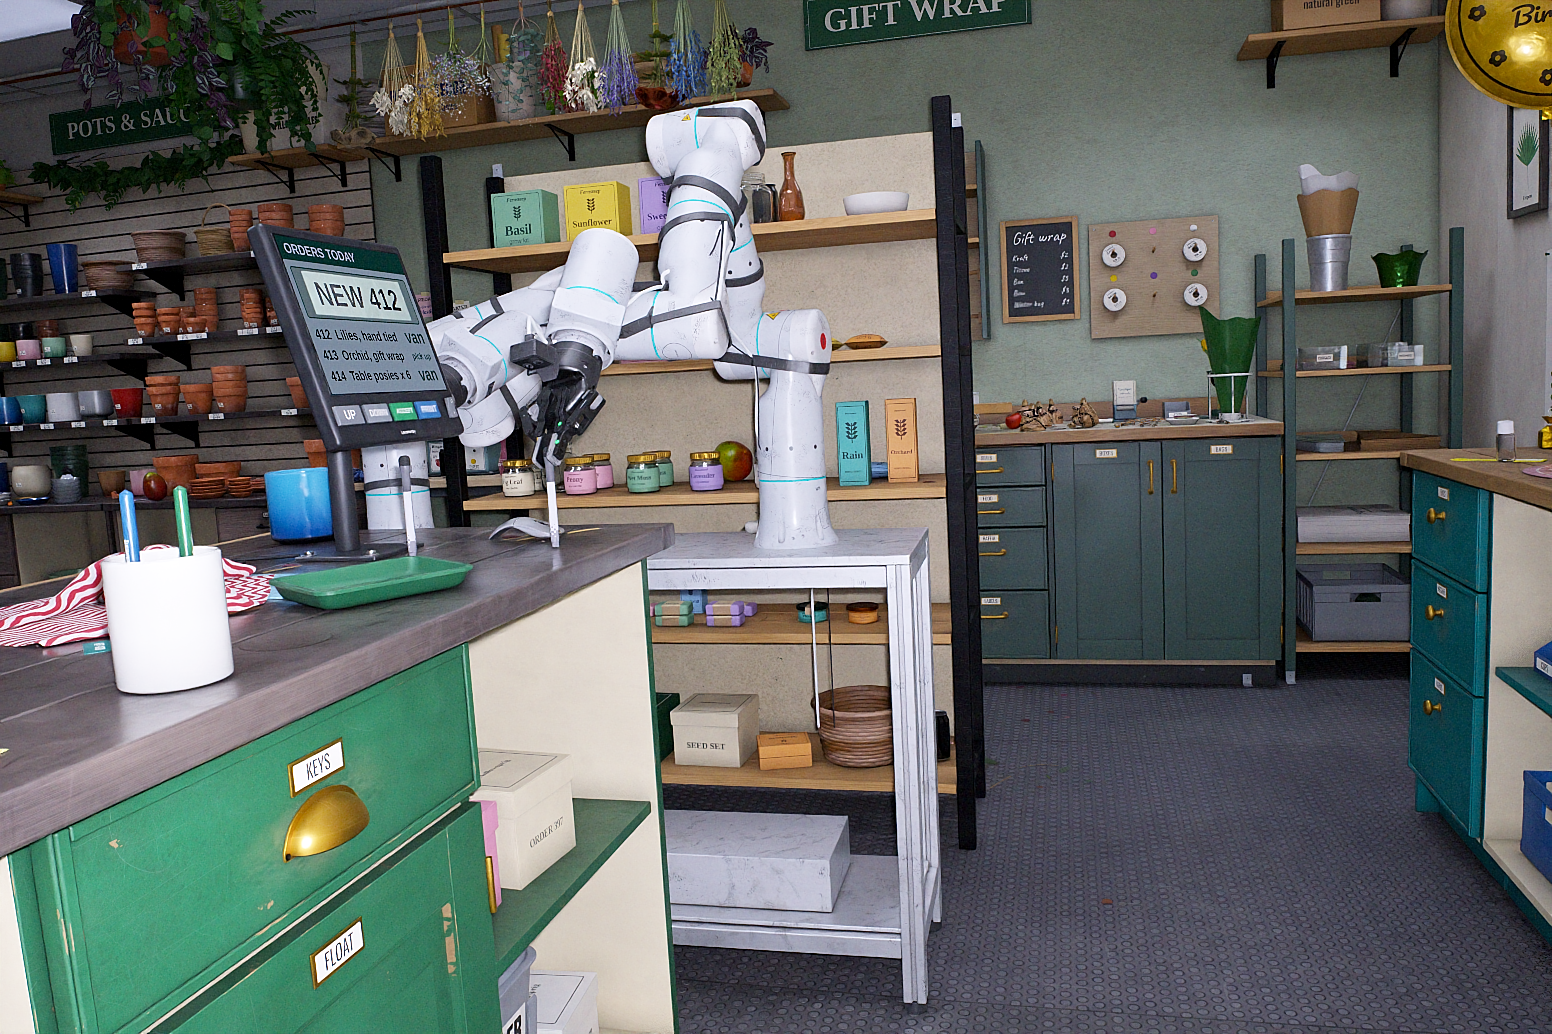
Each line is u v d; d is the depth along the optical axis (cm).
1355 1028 187.2
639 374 307.9
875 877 222.8
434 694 108.7
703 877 213.7
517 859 143.6
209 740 76.3
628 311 164.8
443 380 161.0
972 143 453.3
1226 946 217.0
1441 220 412.7
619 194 283.5
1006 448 394.2
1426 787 273.1
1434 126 412.0
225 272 543.1
